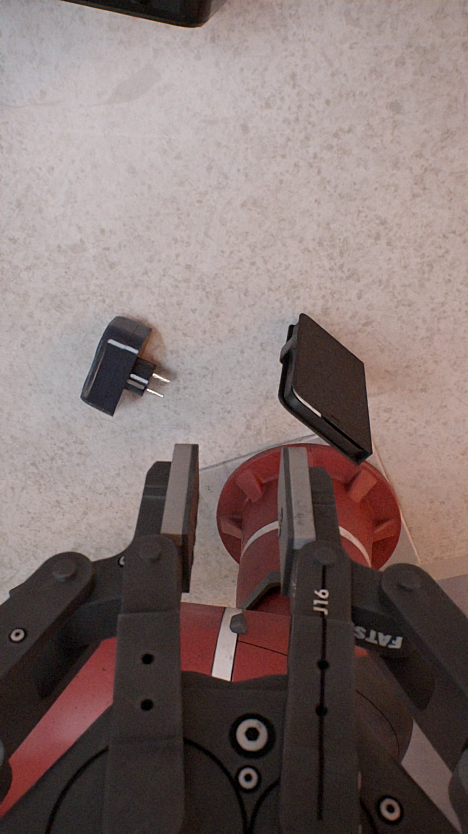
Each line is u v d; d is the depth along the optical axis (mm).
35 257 636
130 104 557
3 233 628
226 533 757
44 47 543
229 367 670
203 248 611
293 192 576
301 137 553
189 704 120
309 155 559
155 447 732
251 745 114
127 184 590
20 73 555
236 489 723
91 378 637
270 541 626
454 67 514
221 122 555
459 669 126
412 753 2222
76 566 144
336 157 557
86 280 642
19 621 132
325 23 510
